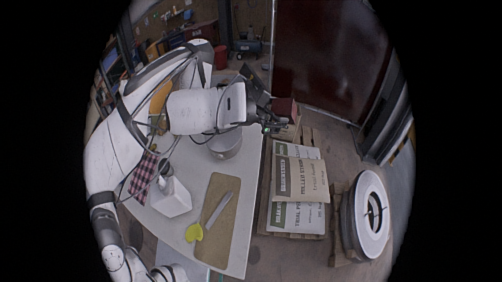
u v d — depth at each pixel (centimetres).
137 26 198.3
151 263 95.5
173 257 56.3
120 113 12.2
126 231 105.6
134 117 14.2
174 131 24.1
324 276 92.9
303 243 113.6
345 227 92.3
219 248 47.0
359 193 88.6
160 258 54.4
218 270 43.0
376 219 86.4
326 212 112.6
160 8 186.5
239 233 50.4
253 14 229.2
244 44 257.9
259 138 71.9
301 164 114.0
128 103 13.2
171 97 21.9
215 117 26.6
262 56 295.2
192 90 24.1
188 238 48.0
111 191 11.5
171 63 19.2
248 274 102.7
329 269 95.4
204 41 24.8
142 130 17.3
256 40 254.4
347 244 85.1
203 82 28.8
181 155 68.0
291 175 109.8
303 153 131.1
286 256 109.3
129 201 52.9
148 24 212.7
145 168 64.0
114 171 11.8
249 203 56.2
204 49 24.3
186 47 21.8
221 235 49.5
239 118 24.3
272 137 152.8
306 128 162.6
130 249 23.8
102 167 8.9
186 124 24.0
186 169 63.9
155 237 112.0
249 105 30.3
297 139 154.3
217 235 49.5
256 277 101.1
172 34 222.0
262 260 109.0
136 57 249.3
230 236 49.4
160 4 175.8
